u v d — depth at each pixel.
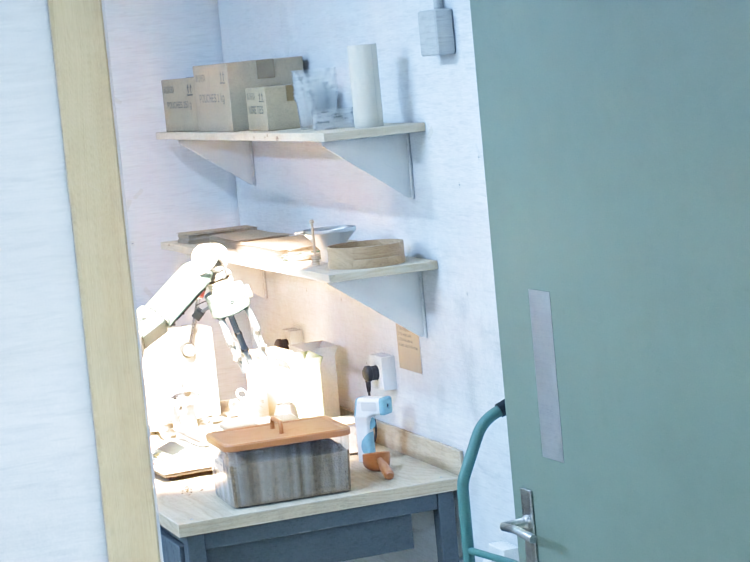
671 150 3.204
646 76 3.246
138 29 6.214
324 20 5.416
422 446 5.102
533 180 3.646
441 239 4.848
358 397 5.531
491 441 4.717
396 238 5.121
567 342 3.604
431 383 5.021
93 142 2.369
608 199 3.407
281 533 4.755
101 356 2.388
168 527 4.740
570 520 3.680
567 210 3.543
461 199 4.707
